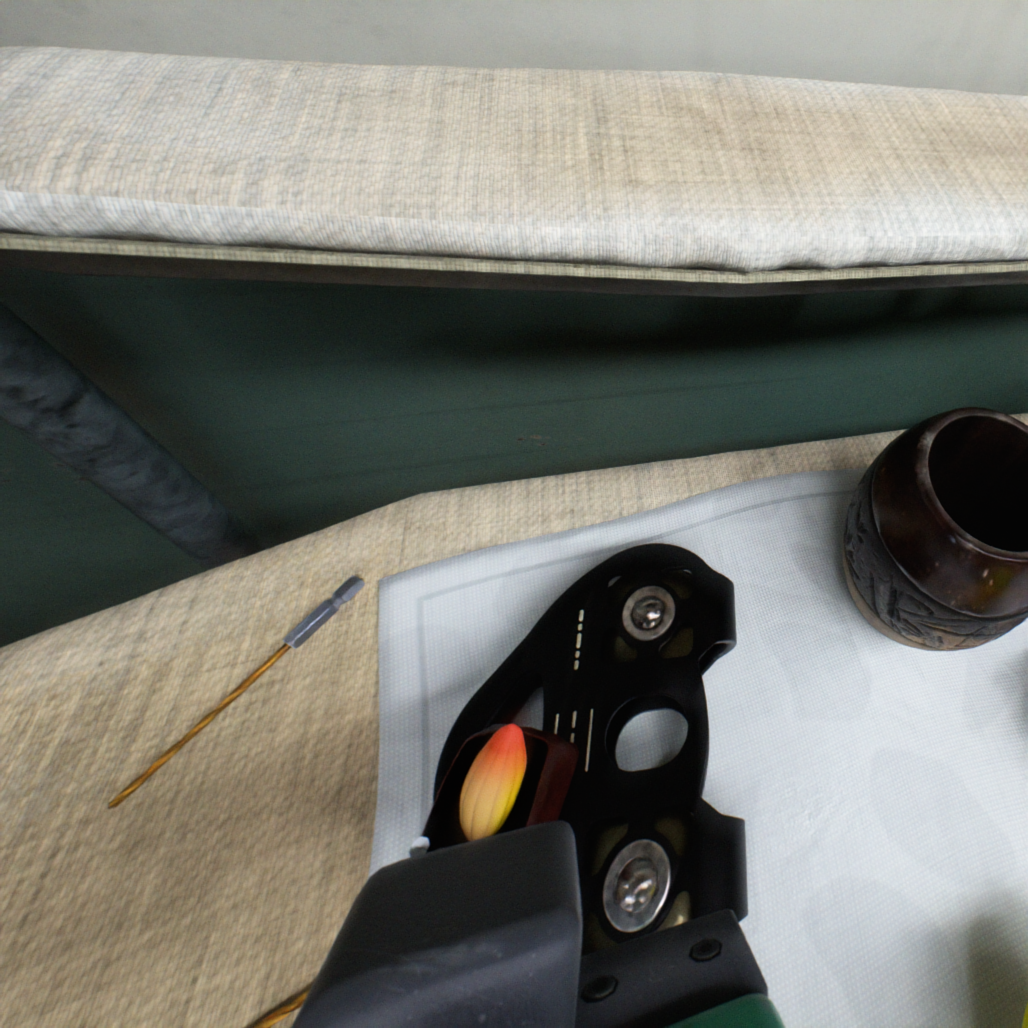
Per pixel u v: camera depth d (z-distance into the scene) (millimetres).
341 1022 68
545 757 212
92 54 199
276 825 224
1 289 320
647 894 201
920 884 250
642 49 309
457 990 71
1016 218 259
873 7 325
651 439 582
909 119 289
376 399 444
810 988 226
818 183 242
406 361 424
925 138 281
